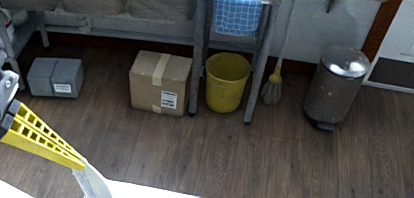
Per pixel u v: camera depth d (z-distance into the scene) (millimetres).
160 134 2275
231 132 2234
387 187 1948
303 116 2247
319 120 2173
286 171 2063
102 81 2554
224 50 2474
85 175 586
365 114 2213
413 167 1993
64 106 2469
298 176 2039
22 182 2196
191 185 2077
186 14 1782
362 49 2147
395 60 2148
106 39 2663
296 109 2280
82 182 608
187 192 2057
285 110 2283
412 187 1932
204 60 2463
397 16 1942
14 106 518
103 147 2266
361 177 1996
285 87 2381
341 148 2104
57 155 546
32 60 2742
